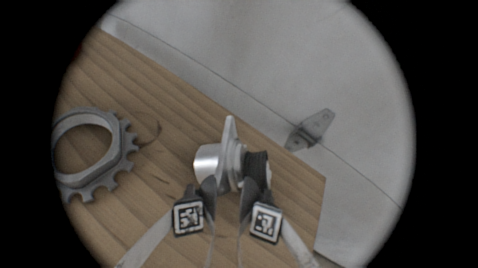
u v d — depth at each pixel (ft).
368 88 0.897
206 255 0.496
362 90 0.923
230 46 1.175
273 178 0.763
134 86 0.801
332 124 1.167
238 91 1.399
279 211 0.315
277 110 1.329
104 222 0.446
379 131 1.010
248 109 1.467
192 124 0.786
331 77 0.976
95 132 0.595
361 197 1.437
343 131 1.154
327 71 0.966
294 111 1.260
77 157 0.517
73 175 0.418
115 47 0.934
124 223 0.467
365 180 1.305
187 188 0.397
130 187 0.535
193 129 0.771
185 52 1.402
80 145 0.544
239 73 1.285
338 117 1.111
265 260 0.542
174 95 0.858
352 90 0.956
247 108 1.466
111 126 0.566
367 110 0.977
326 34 0.840
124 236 0.447
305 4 0.791
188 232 0.319
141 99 0.768
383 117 0.943
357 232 1.785
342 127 1.140
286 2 0.830
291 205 0.710
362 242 1.860
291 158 0.880
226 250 0.524
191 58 1.422
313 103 1.144
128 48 0.968
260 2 0.893
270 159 0.825
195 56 1.381
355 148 1.183
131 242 0.445
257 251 0.553
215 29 1.140
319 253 2.632
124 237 0.445
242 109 1.501
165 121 0.743
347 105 1.028
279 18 0.906
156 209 0.526
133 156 0.600
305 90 1.115
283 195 0.727
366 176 1.276
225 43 1.178
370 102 0.938
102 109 0.663
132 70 0.863
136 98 0.761
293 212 0.693
